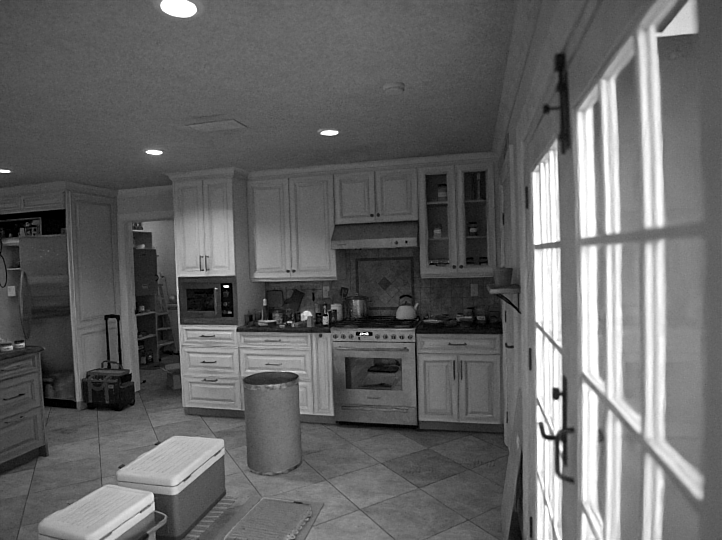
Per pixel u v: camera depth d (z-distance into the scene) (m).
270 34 1.768
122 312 5.378
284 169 4.430
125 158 3.739
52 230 5.015
